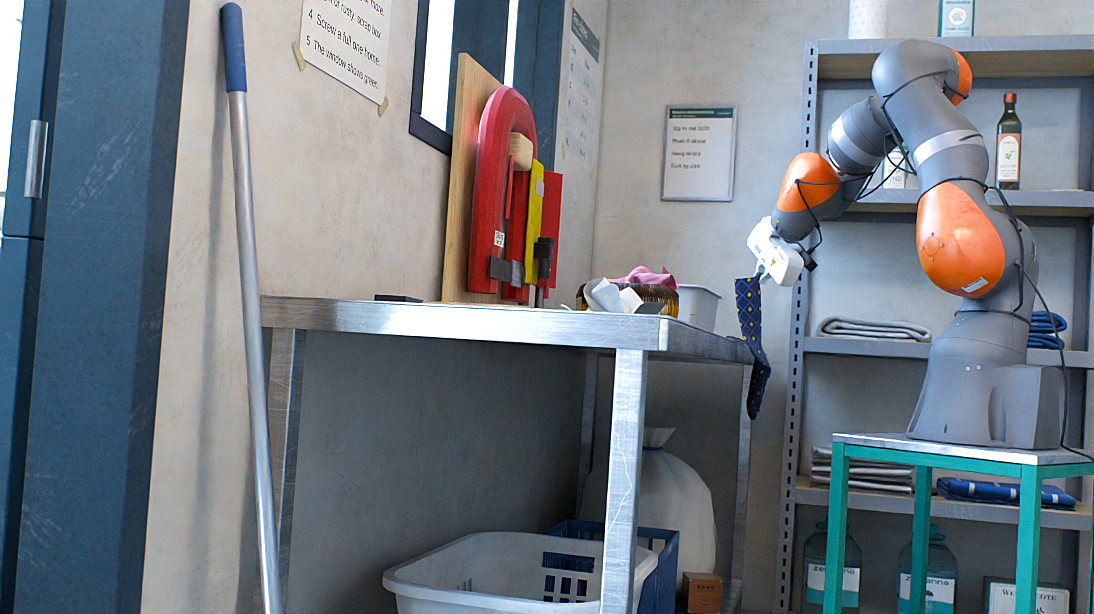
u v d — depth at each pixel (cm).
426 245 203.8
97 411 120.7
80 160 123.7
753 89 329.1
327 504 168.8
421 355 204.2
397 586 157.7
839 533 188.6
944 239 183.5
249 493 145.8
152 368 122.9
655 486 276.9
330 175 164.2
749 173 327.8
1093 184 294.8
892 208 305.5
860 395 314.0
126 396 119.7
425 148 200.8
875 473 279.2
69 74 125.0
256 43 141.6
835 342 279.5
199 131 130.1
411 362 199.6
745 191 327.8
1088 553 293.3
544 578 206.4
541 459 293.3
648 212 336.4
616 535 127.6
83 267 122.6
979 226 182.6
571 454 327.1
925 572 212.2
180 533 130.5
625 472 127.7
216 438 137.2
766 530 319.5
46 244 124.3
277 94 147.6
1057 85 301.6
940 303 309.0
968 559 302.3
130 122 121.9
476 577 201.8
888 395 311.7
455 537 228.2
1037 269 187.7
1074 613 289.8
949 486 283.9
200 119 130.2
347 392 173.8
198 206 130.8
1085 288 296.4
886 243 314.5
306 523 162.3
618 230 338.9
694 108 333.5
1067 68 292.9
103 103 123.2
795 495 280.0
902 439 186.0
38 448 122.8
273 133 147.1
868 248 316.0
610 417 335.8
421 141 198.8
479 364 237.9
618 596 127.0
